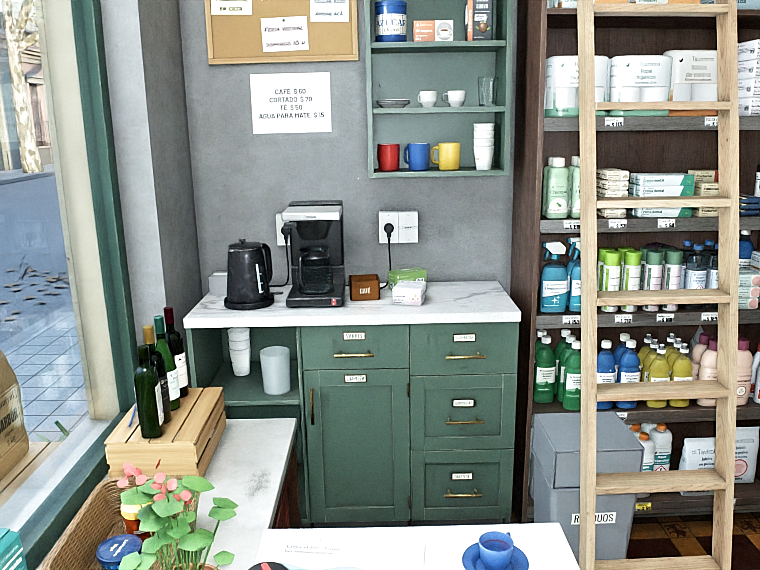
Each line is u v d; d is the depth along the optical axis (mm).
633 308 2285
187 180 2442
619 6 1704
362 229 2562
